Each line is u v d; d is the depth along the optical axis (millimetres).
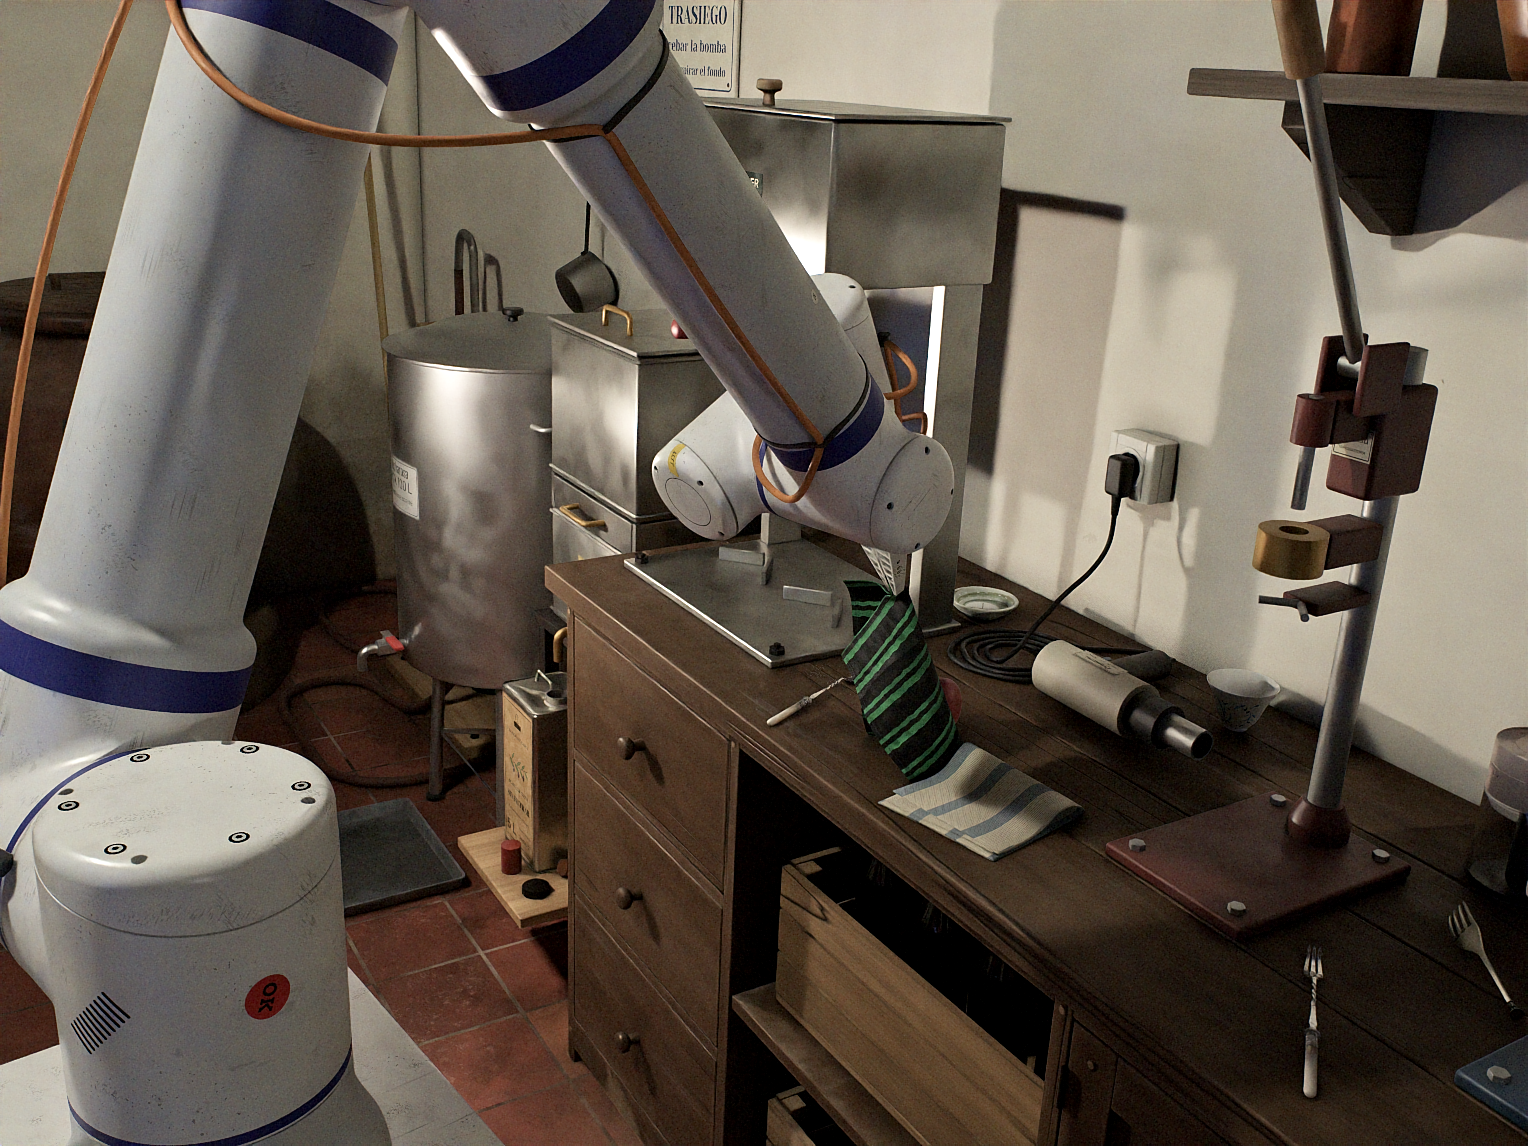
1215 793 1550
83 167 3732
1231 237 1735
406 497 2715
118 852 747
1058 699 1734
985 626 1981
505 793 2609
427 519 2686
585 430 2380
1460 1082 1109
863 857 1855
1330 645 1693
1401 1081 1116
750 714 1686
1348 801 1546
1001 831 1440
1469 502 1518
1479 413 1494
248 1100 794
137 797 801
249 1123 798
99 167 3751
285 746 3423
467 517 2649
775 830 1819
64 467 883
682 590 2029
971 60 2087
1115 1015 1193
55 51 3621
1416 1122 1073
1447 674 1567
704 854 1869
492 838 2641
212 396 871
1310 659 1720
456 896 2854
